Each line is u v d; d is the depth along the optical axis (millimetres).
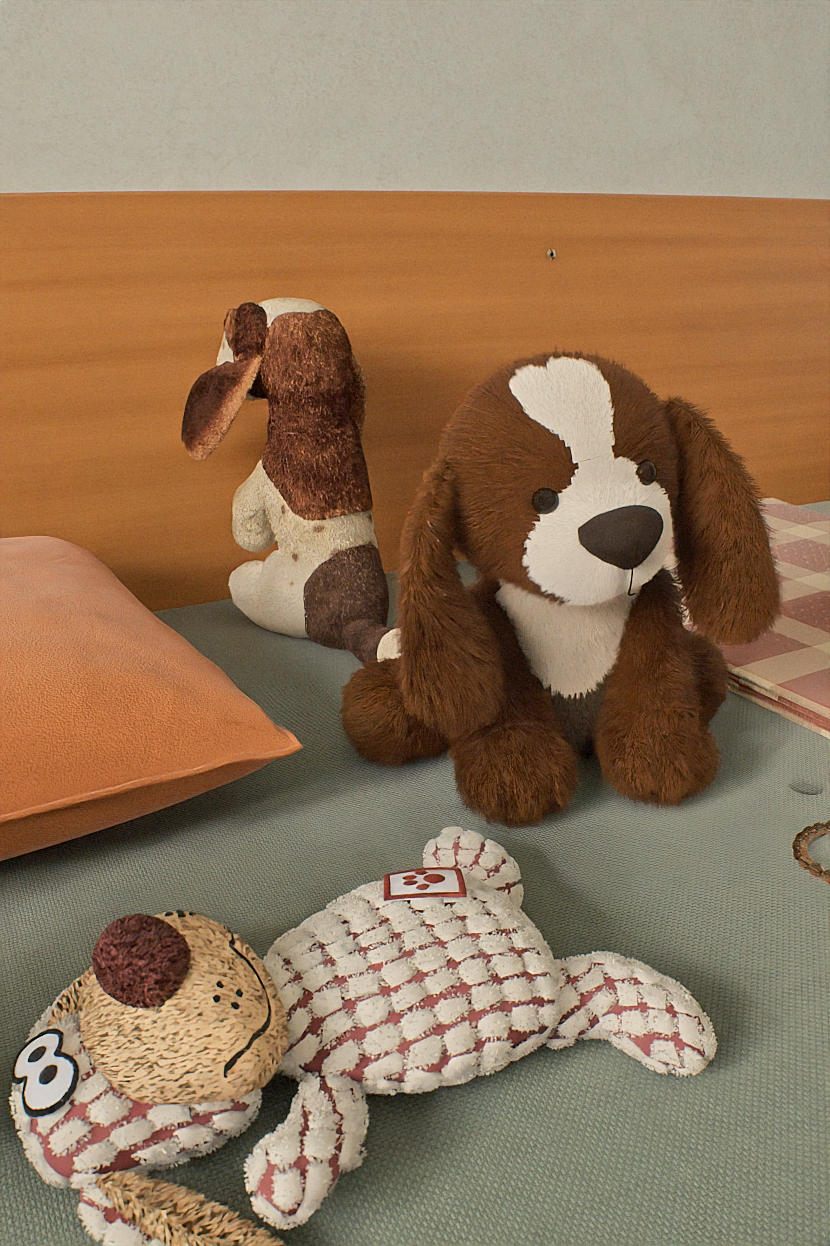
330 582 811
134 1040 346
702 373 1169
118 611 624
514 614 593
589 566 504
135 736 531
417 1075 378
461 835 532
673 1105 398
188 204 860
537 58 976
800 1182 363
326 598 814
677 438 549
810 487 1310
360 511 819
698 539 561
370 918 418
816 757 661
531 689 593
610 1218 351
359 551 820
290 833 585
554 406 506
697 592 568
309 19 871
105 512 915
